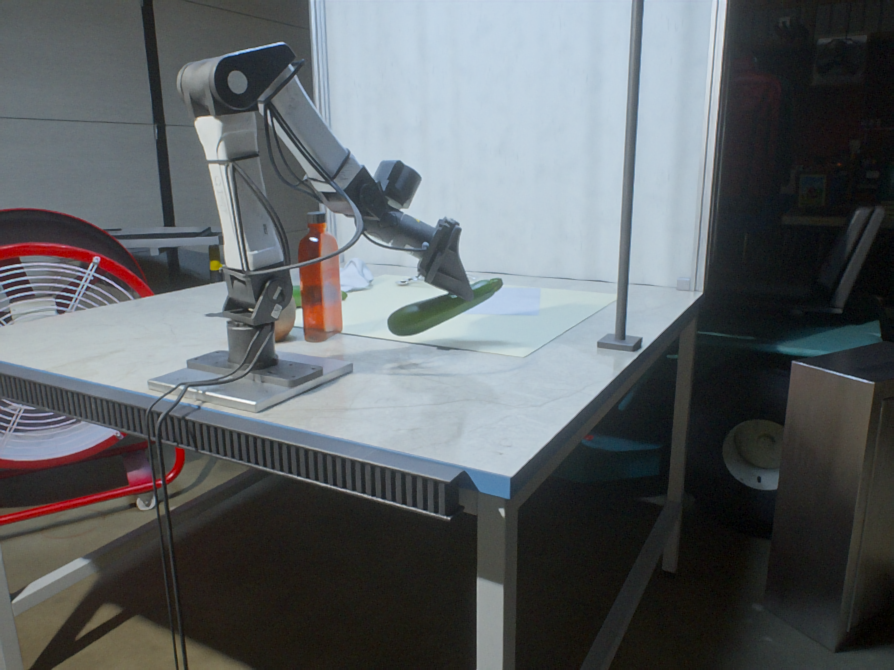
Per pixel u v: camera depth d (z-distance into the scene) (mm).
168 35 3418
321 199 1040
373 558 1857
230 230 898
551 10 1647
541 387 925
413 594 1701
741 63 3782
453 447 734
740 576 1762
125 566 1828
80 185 3112
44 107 2934
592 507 2119
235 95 830
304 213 4428
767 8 10030
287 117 912
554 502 2152
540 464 735
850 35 9528
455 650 1505
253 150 882
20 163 2875
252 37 3888
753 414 1859
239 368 902
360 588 1726
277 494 2219
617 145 1631
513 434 767
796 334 1915
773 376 1821
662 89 1561
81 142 3093
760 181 3865
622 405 2021
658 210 1622
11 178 2851
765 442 1954
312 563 1836
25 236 1857
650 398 2278
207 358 988
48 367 1033
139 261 3421
